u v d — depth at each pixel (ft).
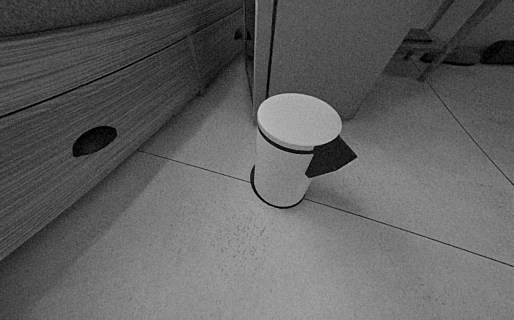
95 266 1.288
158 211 1.541
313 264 1.333
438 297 1.281
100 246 1.364
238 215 1.543
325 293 1.231
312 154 1.010
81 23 1.328
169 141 2.109
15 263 1.311
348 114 2.424
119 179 1.737
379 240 1.478
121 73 1.537
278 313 1.154
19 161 1.150
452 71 3.730
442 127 2.526
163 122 2.118
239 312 1.148
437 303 1.260
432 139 2.352
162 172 1.809
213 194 1.667
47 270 1.280
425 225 1.591
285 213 1.576
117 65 1.490
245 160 1.967
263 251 1.368
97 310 1.152
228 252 1.353
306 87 1.999
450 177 1.956
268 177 1.307
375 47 1.784
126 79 1.586
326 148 0.950
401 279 1.321
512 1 3.621
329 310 1.181
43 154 1.228
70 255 1.331
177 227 1.458
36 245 1.374
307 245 1.414
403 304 1.236
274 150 1.053
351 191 1.768
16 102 1.079
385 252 1.424
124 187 1.683
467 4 3.719
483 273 1.401
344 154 0.952
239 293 1.204
